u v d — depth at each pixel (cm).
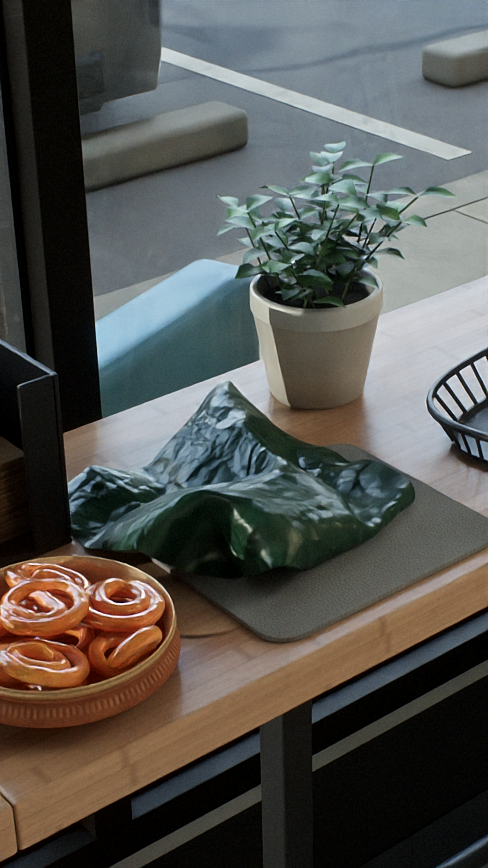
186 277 247.6
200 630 121.0
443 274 410.6
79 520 133.9
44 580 115.3
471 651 217.1
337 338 146.1
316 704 204.9
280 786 171.6
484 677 217.5
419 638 125.3
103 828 184.5
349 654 120.6
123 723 111.7
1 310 161.5
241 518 122.8
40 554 130.2
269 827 176.3
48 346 156.2
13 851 106.1
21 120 146.6
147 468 141.6
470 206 451.0
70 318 155.6
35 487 127.4
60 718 108.6
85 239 153.4
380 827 215.0
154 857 189.0
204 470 136.8
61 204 150.3
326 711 203.7
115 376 223.5
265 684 115.9
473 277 408.6
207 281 246.1
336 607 122.3
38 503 128.1
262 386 155.2
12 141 148.8
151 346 230.1
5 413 133.1
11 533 131.7
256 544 122.1
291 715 167.5
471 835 228.9
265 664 117.2
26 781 106.7
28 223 151.6
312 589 124.5
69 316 155.5
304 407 150.8
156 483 139.2
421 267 414.8
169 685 115.3
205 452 137.8
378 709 208.9
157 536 123.6
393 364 158.7
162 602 115.7
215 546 126.7
